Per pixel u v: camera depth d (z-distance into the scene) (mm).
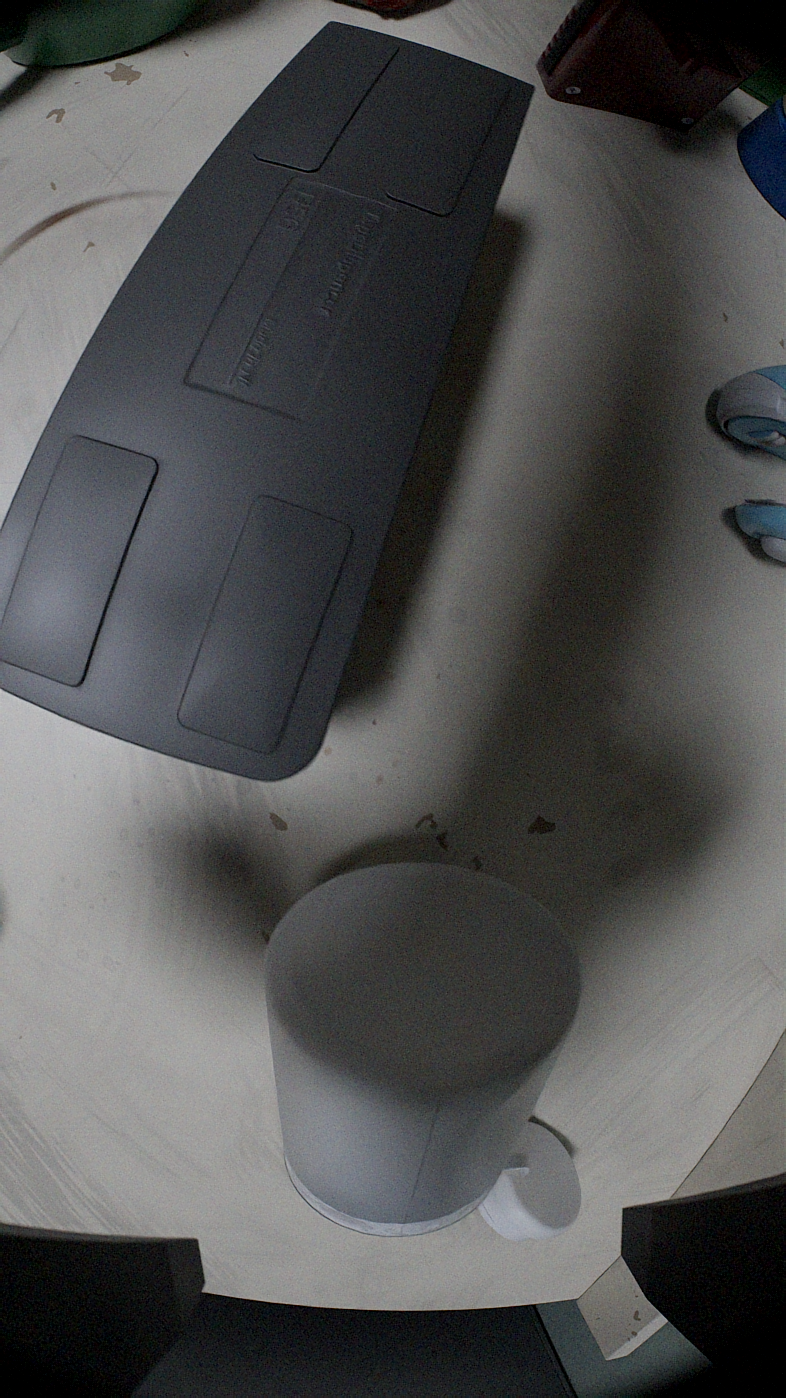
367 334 100
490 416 169
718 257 171
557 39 134
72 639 100
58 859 168
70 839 168
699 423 177
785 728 193
